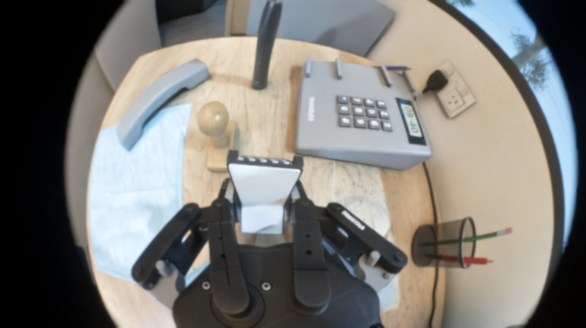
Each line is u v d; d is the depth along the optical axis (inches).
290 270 2.16
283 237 6.51
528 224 3.37
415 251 8.29
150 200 4.41
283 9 10.52
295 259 2.14
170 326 2.30
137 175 4.30
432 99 11.56
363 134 7.86
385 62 16.09
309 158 8.23
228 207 3.04
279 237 6.45
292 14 11.35
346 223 3.37
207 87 7.32
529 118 3.31
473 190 8.59
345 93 8.80
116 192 3.26
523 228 3.75
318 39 15.24
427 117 12.47
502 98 5.22
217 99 7.36
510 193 5.36
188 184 5.58
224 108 4.54
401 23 11.92
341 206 3.91
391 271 2.48
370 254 2.67
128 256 2.69
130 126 3.67
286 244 2.67
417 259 8.49
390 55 15.06
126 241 2.92
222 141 5.78
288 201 4.13
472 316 5.04
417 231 9.03
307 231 2.73
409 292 7.56
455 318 6.66
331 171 8.43
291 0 9.63
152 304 2.38
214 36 43.85
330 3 10.53
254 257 2.22
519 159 4.63
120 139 3.28
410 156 8.05
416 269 8.34
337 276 2.19
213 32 44.51
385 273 2.53
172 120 5.92
